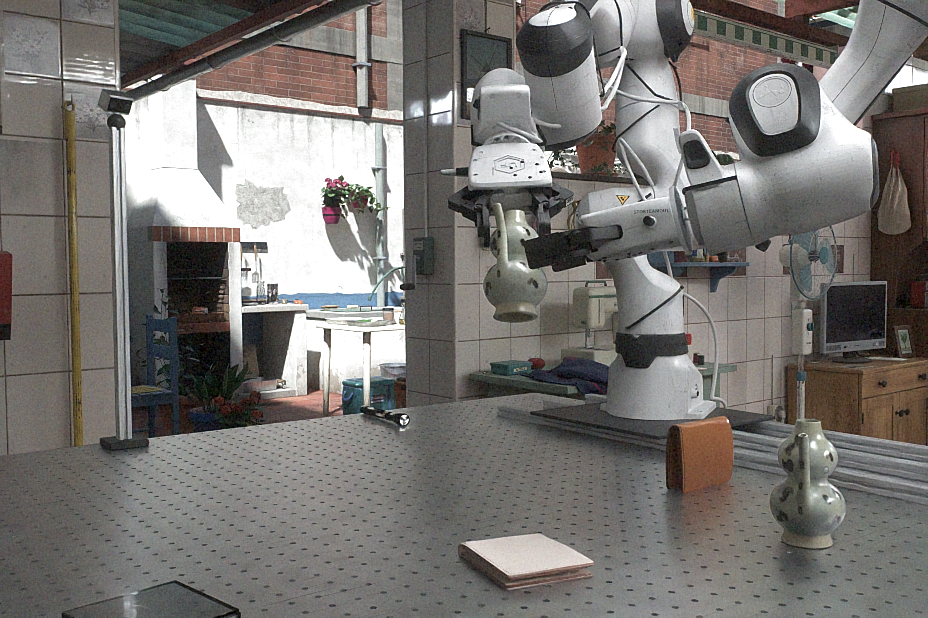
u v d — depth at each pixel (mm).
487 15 3260
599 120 1246
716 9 4344
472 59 3222
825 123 901
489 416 1709
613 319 3515
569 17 1160
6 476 1245
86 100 2400
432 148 3283
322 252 8795
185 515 1046
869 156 872
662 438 1373
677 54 1539
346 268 8974
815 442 909
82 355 2415
